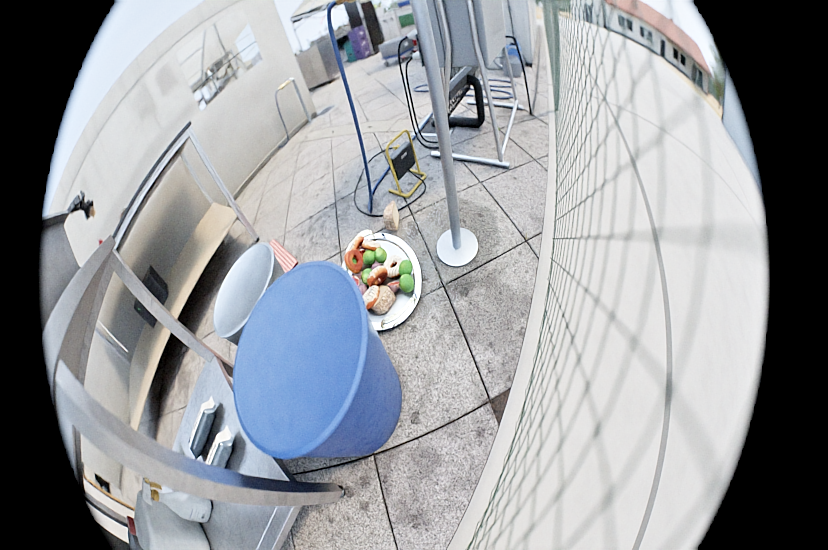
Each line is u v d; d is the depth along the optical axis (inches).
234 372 18.12
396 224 43.66
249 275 28.60
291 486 15.91
